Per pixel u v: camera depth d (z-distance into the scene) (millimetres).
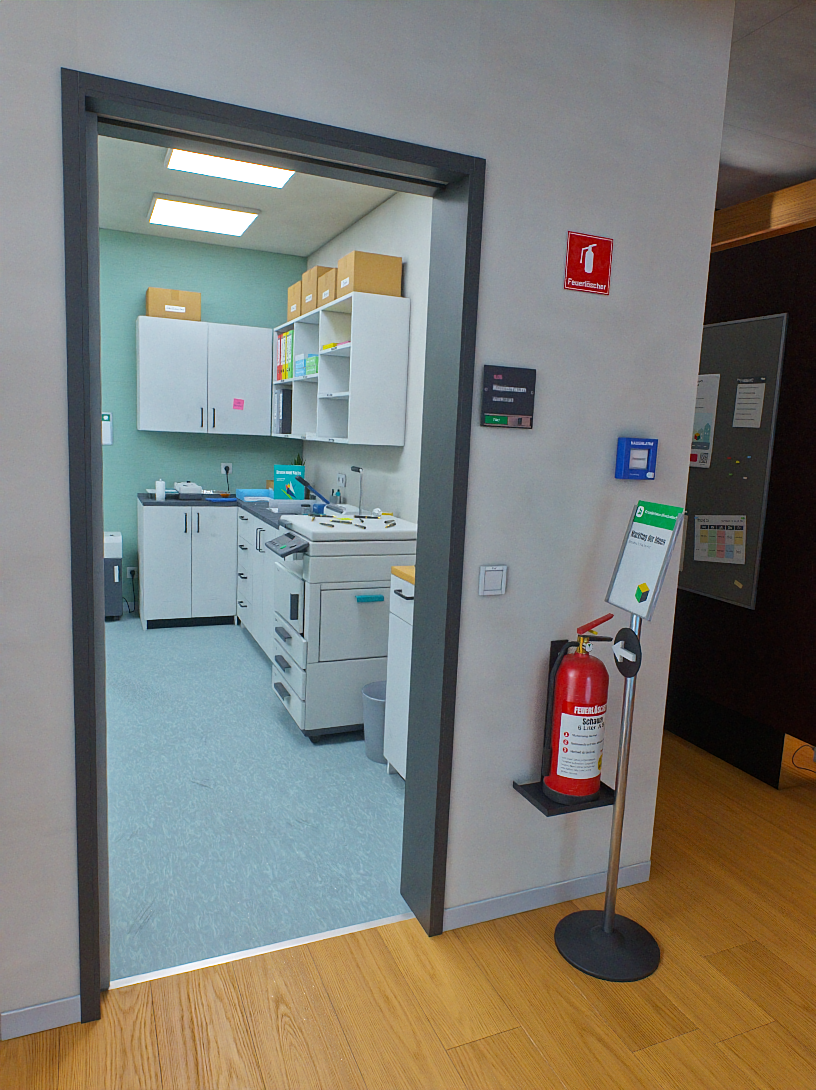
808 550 2978
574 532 2192
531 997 1976
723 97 2168
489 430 2030
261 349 5540
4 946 1731
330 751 3421
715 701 3434
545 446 2108
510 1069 1748
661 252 2164
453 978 2031
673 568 2365
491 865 2257
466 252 1912
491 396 2001
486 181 1917
